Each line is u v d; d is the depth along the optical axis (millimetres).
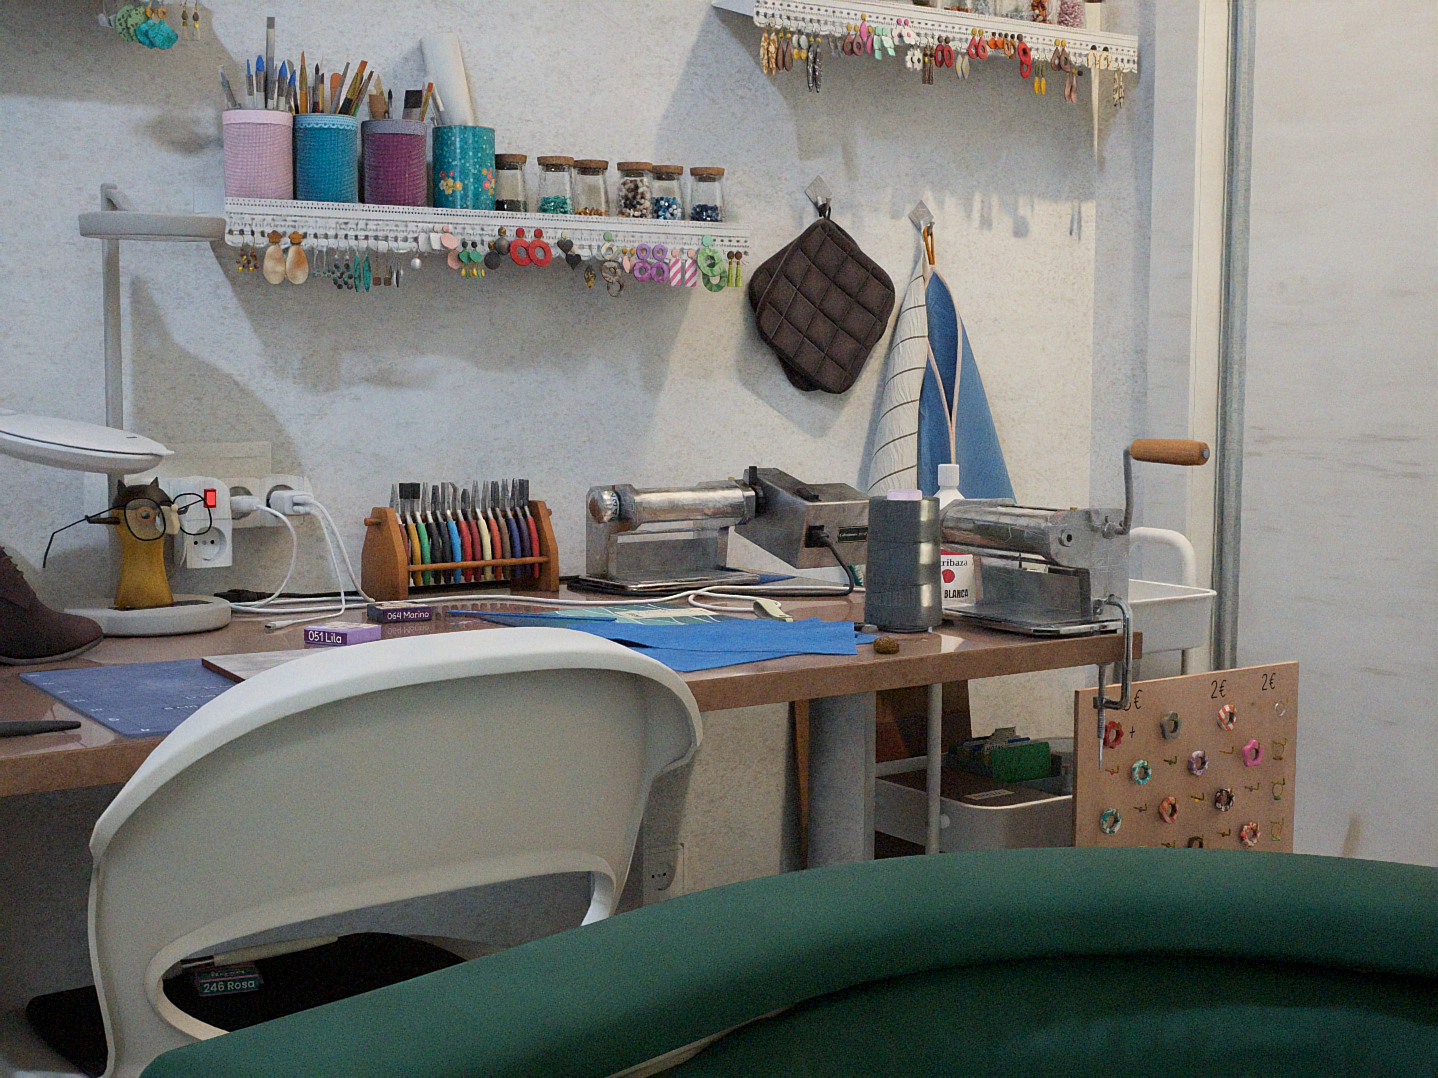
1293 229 2816
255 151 2179
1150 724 2359
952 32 2726
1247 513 2911
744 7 2548
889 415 2778
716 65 2624
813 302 2722
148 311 2209
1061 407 3043
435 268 2409
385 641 1384
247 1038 752
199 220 1974
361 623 1997
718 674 1788
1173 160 2901
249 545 2299
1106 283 3041
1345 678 2780
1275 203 2841
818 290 2725
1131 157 2985
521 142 2464
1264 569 2890
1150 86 2947
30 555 2155
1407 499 2681
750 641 1948
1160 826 2384
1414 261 2654
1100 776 2316
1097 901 996
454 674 1371
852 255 2748
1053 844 2501
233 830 1370
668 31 2576
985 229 2924
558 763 1519
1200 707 2409
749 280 2683
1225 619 2941
